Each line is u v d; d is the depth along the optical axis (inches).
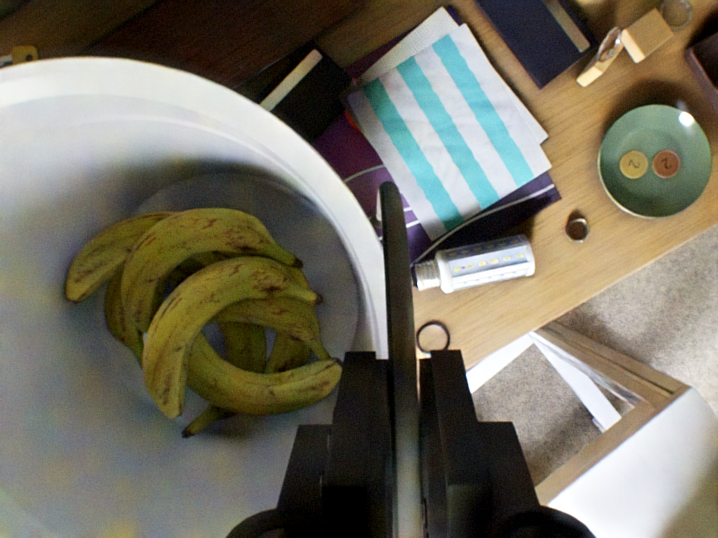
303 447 3.85
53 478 17.10
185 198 23.03
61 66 11.99
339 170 23.45
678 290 57.35
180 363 19.65
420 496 4.39
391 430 4.24
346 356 4.28
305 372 21.00
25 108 12.76
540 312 23.72
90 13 23.37
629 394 30.96
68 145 15.41
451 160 23.33
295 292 20.47
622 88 23.55
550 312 23.73
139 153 17.96
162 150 18.15
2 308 17.74
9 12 23.63
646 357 57.48
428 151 23.32
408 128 23.29
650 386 29.95
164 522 17.13
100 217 21.00
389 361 4.29
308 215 23.06
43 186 16.72
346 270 23.14
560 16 23.13
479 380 51.95
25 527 15.25
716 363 57.53
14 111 12.73
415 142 23.30
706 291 57.37
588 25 23.49
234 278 19.44
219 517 17.16
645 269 57.29
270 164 16.54
